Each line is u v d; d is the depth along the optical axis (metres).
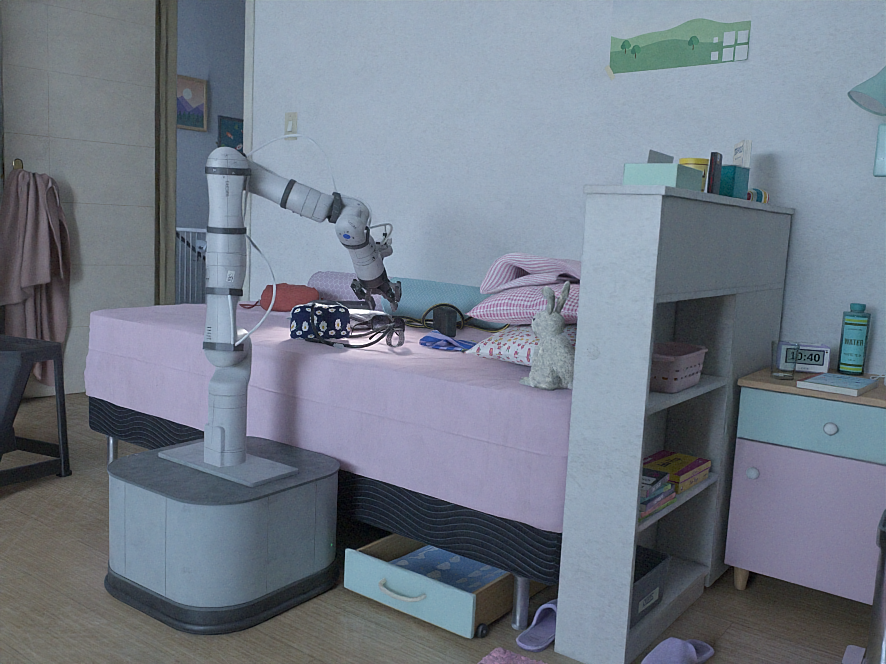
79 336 3.973
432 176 3.102
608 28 2.635
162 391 2.565
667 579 1.994
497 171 2.927
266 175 1.944
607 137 2.665
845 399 1.904
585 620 1.720
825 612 2.024
